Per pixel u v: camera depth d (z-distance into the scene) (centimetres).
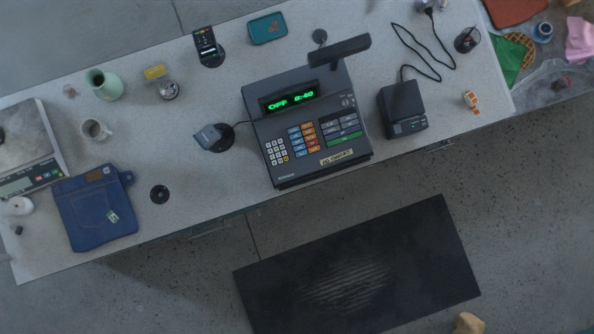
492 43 253.5
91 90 240.5
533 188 328.3
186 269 326.5
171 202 238.3
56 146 235.5
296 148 221.4
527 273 326.0
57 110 240.2
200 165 239.0
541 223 327.3
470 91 234.6
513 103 254.0
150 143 239.5
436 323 324.8
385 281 325.0
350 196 328.2
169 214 238.1
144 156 239.2
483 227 327.3
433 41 241.2
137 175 238.9
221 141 234.7
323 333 323.7
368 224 327.0
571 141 329.5
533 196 328.1
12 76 331.8
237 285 325.1
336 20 241.7
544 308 325.1
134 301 325.7
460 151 329.3
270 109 213.7
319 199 328.2
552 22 255.7
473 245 326.8
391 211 327.8
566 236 327.0
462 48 235.4
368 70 240.7
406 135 236.5
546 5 254.2
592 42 253.4
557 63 254.5
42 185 234.8
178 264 326.6
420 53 241.0
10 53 332.4
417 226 326.4
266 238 327.2
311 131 220.6
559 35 255.4
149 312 325.4
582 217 327.4
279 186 227.3
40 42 332.7
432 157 329.2
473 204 327.9
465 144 329.5
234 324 325.0
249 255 326.8
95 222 232.6
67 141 239.6
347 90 219.2
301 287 325.0
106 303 325.7
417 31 241.4
